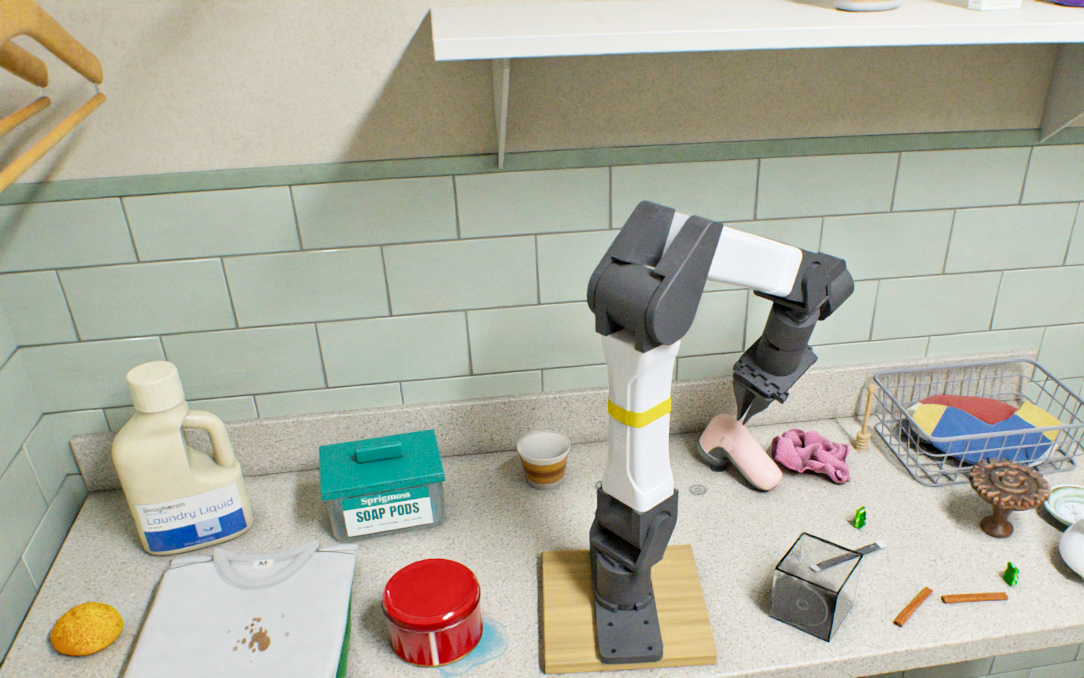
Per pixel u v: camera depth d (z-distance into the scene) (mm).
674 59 1113
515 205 1173
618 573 996
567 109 1124
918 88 1184
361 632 1037
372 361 1255
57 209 1077
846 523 1201
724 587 1097
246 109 1060
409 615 963
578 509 1232
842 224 1266
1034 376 1468
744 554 1149
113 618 1021
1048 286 1380
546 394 1320
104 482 1267
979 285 1358
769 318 1084
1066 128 1243
